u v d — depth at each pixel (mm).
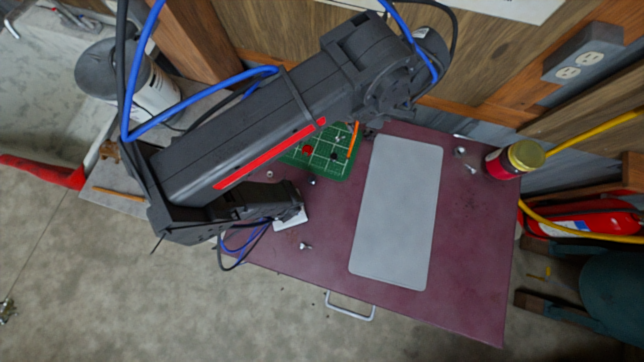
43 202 1587
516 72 548
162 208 189
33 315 1420
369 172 670
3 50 871
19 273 1480
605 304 1023
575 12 405
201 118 249
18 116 951
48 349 1374
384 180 663
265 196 392
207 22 644
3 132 924
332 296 1415
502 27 464
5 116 918
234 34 713
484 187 655
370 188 658
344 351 1344
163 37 622
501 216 635
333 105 207
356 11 525
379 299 592
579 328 1350
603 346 1327
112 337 1383
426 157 677
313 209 649
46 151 1060
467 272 603
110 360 1355
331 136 697
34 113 993
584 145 705
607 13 405
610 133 631
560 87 612
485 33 485
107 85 578
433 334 1356
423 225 631
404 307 586
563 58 458
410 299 590
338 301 1407
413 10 485
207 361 1345
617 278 1001
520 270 1430
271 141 202
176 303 1421
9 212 1575
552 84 566
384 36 202
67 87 1074
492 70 562
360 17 212
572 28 442
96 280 1461
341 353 1342
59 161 1047
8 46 880
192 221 211
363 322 1378
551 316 1284
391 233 628
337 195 657
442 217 638
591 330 1269
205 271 1462
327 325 1378
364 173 671
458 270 605
